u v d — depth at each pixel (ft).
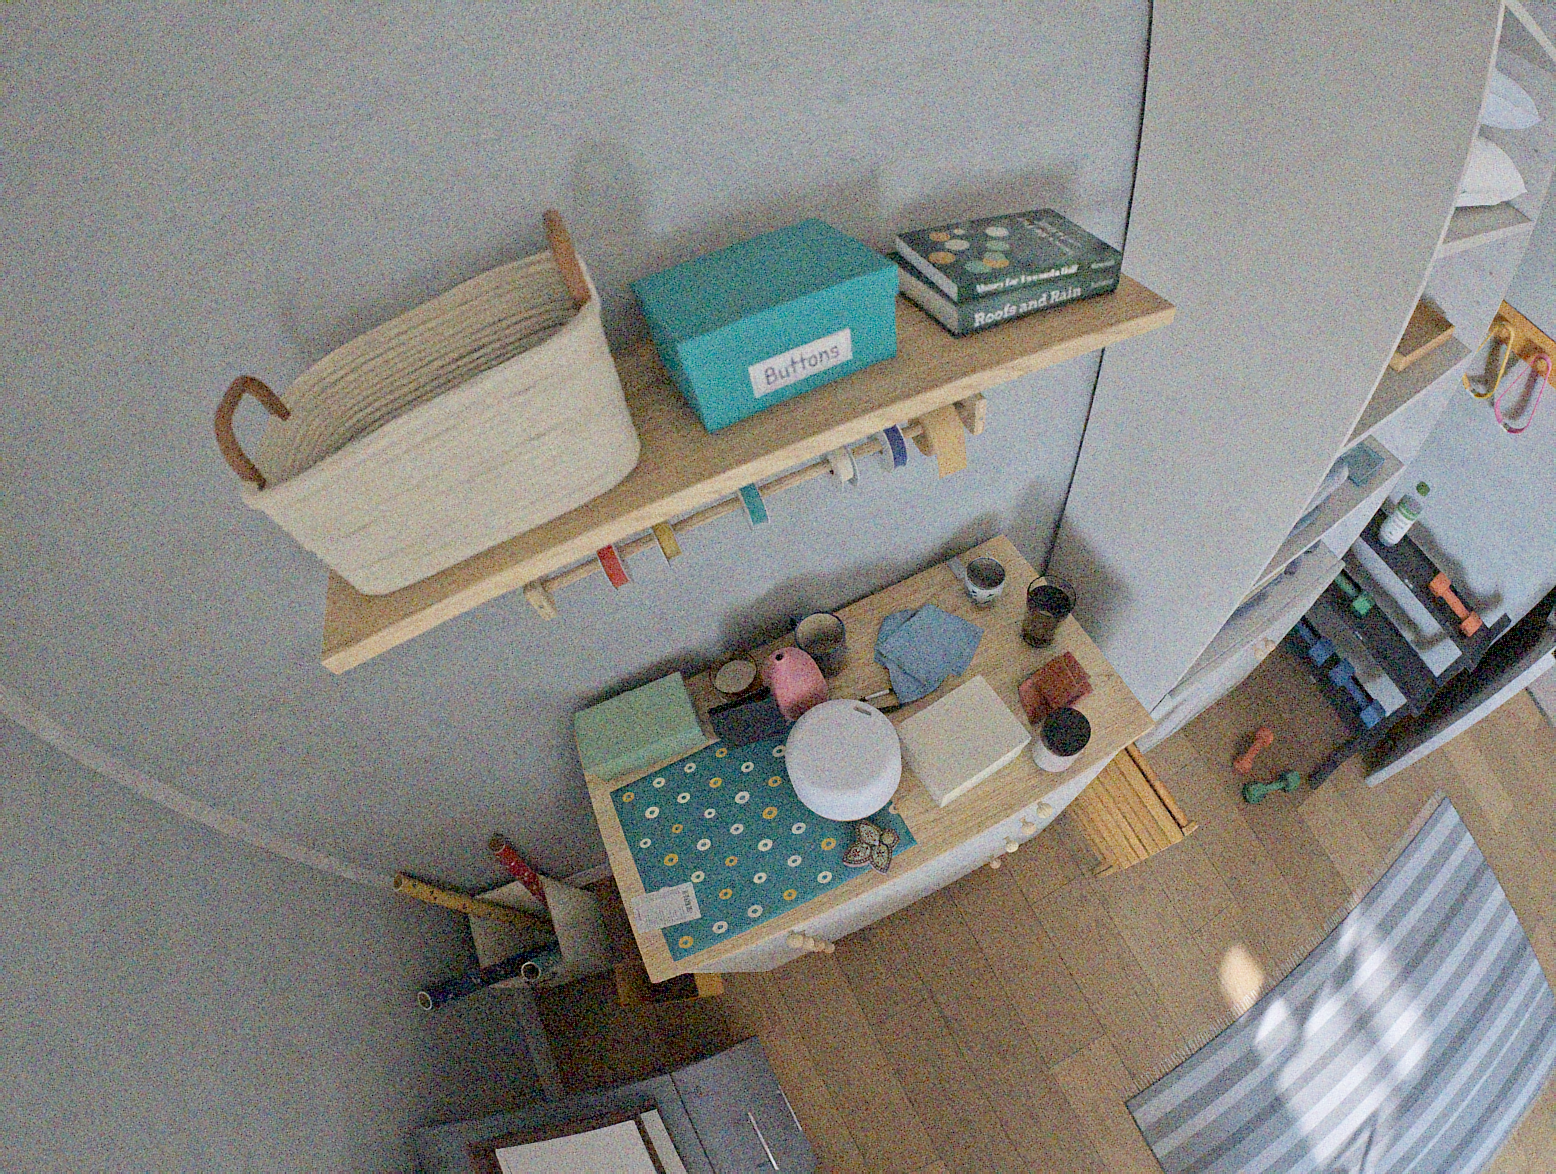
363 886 3.647
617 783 3.180
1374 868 4.235
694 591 3.054
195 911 2.059
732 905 2.728
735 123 1.535
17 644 1.295
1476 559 3.314
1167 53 1.581
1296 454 2.021
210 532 1.631
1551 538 2.512
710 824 2.986
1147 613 3.480
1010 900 5.001
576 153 1.425
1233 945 4.272
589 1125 2.244
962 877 5.206
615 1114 2.280
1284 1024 3.659
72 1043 0.868
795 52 1.419
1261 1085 3.380
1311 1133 2.892
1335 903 4.182
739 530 2.868
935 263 1.697
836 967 4.885
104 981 1.245
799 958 4.976
